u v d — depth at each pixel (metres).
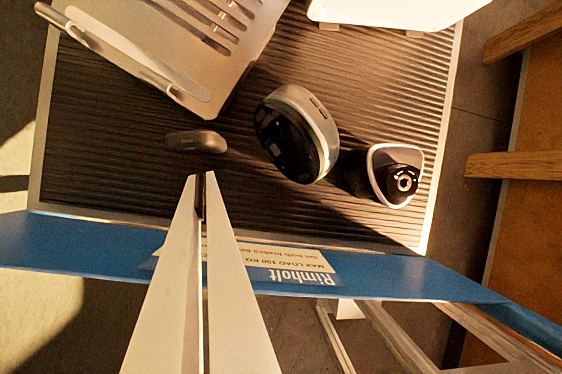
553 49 0.885
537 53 0.943
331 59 0.216
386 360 1.123
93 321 0.443
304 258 0.189
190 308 0.057
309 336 1.043
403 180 0.165
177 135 0.132
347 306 0.788
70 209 0.191
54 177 0.184
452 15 0.192
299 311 1.027
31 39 0.249
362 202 0.231
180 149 0.135
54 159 0.184
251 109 0.207
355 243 0.236
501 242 0.986
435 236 1.120
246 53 0.167
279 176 0.216
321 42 0.214
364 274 0.174
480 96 1.114
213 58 0.163
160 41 0.157
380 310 0.492
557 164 0.752
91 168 0.189
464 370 0.339
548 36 0.849
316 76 0.215
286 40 0.208
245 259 0.167
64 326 0.365
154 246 0.162
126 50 0.152
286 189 0.217
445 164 1.103
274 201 0.216
